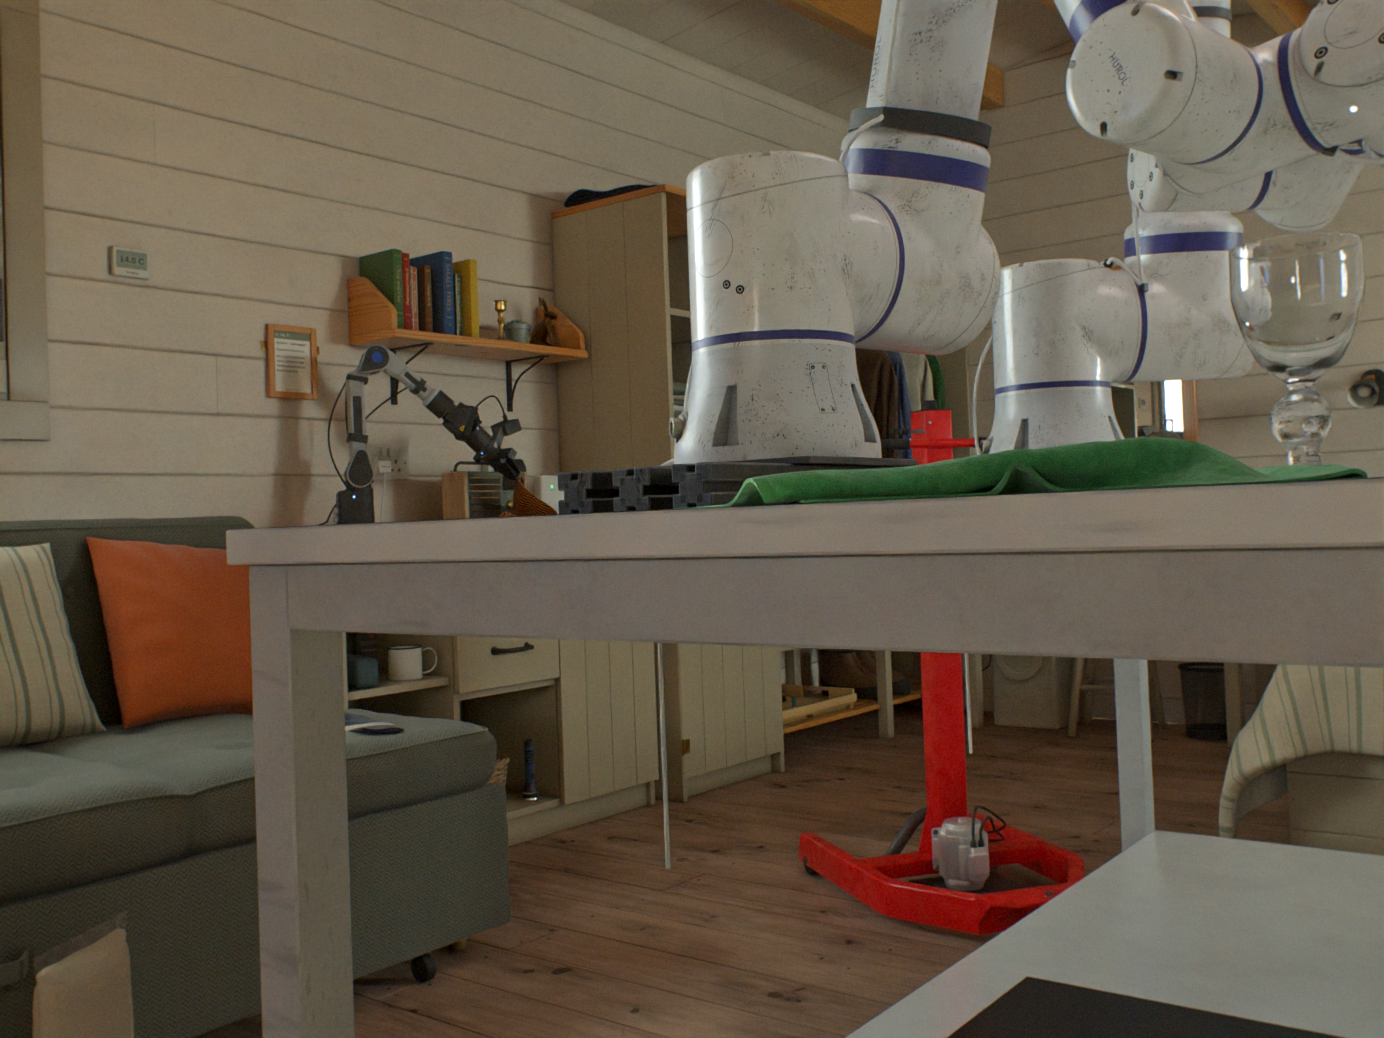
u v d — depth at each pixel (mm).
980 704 4705
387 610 786
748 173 1175
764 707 3945
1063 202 4885
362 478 3085
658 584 658
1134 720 2185
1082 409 1733
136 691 2403
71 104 2793
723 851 3081
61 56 2780
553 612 703
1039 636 536
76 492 2766
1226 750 4105
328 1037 859
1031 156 4964
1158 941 1643
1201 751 4102
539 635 709
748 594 625
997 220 5052
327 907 862
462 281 3474
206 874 1924
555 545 688
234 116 3102
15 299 2666
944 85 1289
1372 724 2414
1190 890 1854
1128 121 949
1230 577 490
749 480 659
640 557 654
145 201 2917
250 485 3096
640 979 2237
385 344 3346
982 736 4522
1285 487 469
